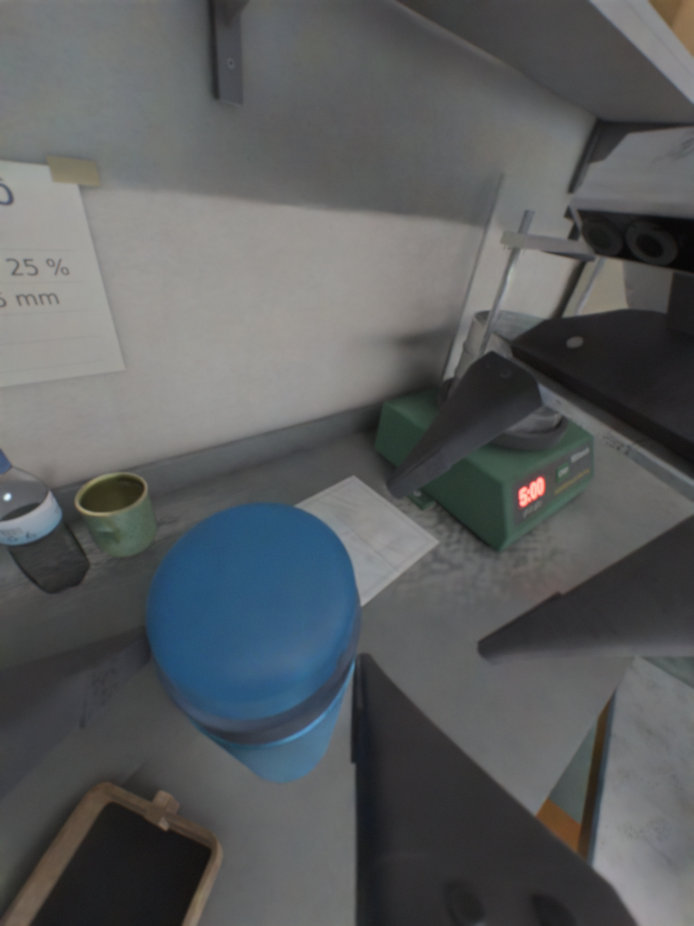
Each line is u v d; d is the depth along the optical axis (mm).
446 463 160
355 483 684
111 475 484
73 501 515
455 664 444
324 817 321
